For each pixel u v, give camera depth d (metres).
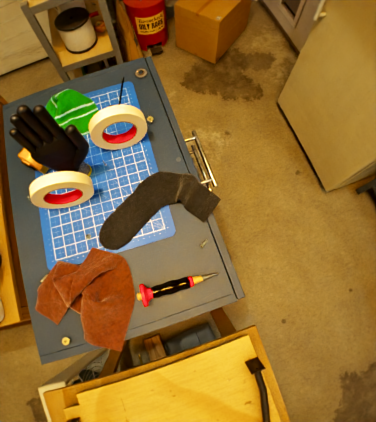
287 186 1.549
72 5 1.283
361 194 1.521
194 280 0.513
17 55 1.772
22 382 1.276
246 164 1.598
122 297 0.515
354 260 1.412
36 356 1.317
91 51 1.288
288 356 1.286
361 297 1.352
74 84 0.683
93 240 0.557
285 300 1.367
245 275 1.412
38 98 0.675
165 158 0.610
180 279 0.512
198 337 1.292
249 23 1.951
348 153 1.179
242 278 1.408
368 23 0.797
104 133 0.573
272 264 1.424
